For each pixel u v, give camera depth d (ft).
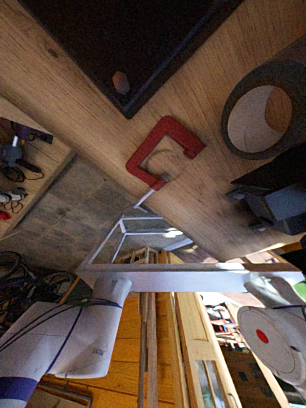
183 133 0.484
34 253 5.585
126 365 2.537
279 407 12.524
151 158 0.594
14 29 0.363
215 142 0.544
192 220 0.861
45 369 0.901
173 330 2.529
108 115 0.490
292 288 1.474
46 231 4.552
